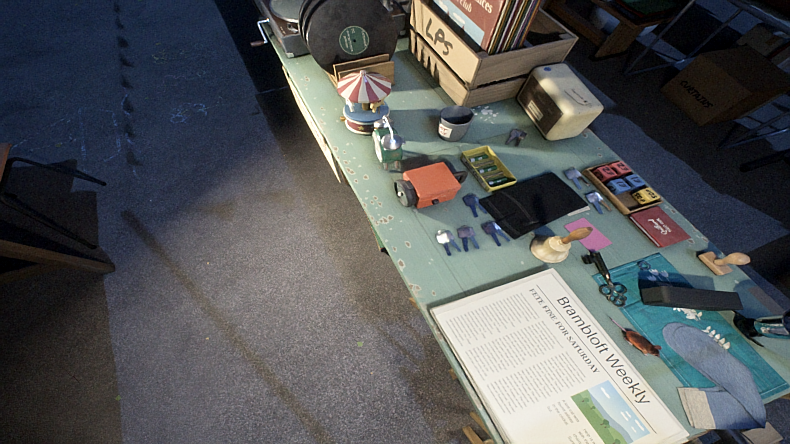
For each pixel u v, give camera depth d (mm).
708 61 1730
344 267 1483
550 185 802
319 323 1366
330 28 847
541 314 645
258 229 1574
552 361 604
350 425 1195
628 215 778
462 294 688
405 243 744
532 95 868
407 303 1405
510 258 726
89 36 2287
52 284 1446
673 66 2134
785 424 1196
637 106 1963
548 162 852
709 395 595
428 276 707
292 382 1262
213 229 1574
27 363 1294
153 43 2250
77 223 1590
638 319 663
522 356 608
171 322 1368
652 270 712
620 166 802
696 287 695
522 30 748
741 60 1721
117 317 1378
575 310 648
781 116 1489
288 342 1331
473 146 878
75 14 2412
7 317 1378
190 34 2298
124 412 1215
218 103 1973
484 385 586
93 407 1223
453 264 720
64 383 1261
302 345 1325
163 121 1907
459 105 926
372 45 914
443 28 825
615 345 618
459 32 829
